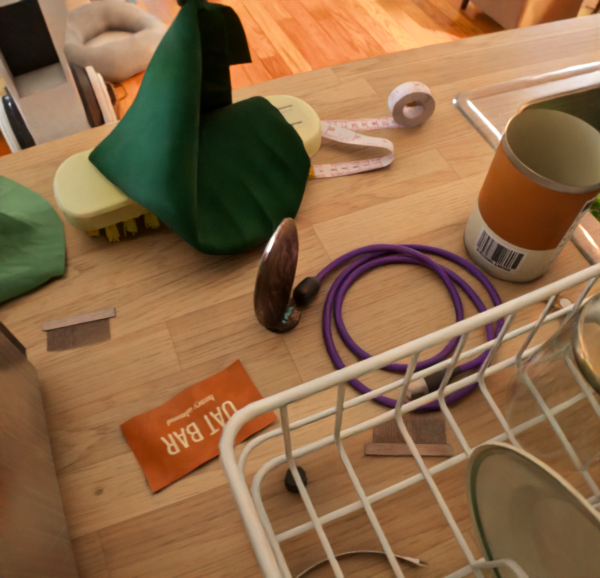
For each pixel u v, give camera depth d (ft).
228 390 1.144
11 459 0.802
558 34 1.969
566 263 1.345
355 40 7.001
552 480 0.590
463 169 1.530
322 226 1.408
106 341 1.219
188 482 1.044
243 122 1.359
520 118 1.150
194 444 1.077
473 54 1.866
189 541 0.980
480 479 0.802
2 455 0.774
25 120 2.769
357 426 1.031
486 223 1.232
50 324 1.236
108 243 1.378
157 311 1.265
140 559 0.959
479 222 1.262
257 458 1.074
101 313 1.254
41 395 1.142
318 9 7.467
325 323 1.228
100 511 1.007
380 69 1.799
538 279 1.317
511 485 0.737
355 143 1.527
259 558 0.651
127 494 1.028
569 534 0.667
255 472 1.058
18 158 1.563
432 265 1.302
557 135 1.189
